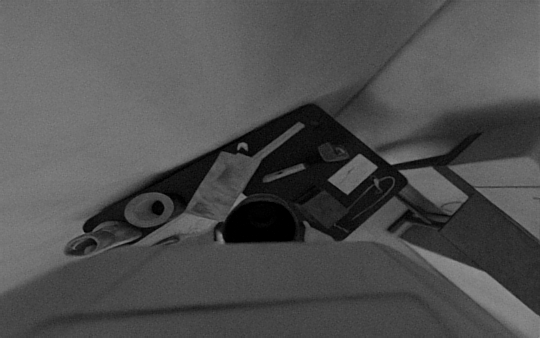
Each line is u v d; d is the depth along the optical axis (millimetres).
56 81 131
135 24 127
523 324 852
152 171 355
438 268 1076
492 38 438
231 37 182
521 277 448
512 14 392
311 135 487
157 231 365
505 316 931
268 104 385
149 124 228
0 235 259
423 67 589
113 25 121
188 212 383
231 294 50
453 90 581
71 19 107
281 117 523
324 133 495
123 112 189
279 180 436
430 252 963
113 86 158
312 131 491
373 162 492
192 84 209
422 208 1278
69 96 145
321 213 358
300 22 219
